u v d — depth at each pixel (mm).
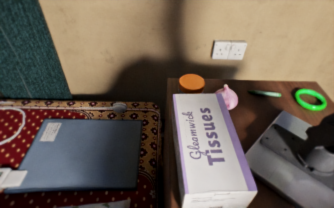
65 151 832
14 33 875
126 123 944
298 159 450
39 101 1030
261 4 942
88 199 724
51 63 973
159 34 1017
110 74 1160
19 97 1076
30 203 710
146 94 1260
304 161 441
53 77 1004
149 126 956
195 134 427
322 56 1126
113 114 995
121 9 938
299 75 1202
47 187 734
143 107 1036
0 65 955
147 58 1100
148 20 972
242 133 528
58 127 908
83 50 1062
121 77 1174
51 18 957
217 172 372
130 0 915
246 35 1034
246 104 602
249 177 369
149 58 1101
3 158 815
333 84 1252
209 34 1024
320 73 1197
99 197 730
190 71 1161
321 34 1045
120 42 1039
